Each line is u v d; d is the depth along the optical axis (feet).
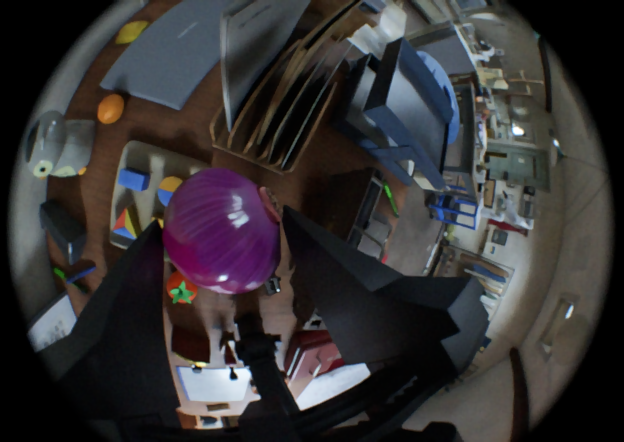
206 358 0.854
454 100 1.971
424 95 1.002
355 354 0.179
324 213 1.062
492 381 2.596
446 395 4.628
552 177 2.699
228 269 0.174
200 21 0.345
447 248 8.791
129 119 0.470
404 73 0.840
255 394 1.413
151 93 0.450
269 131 0.883
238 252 0.177
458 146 7.718
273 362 0.775
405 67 0.830
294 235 0.242
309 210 1.193
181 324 0.928
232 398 1.366
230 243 0.171
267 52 0.414
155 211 0.688
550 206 3.035
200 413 1.198
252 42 0.250
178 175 0.699
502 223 6.021
